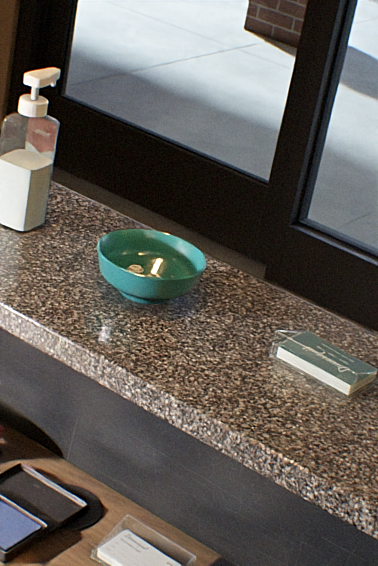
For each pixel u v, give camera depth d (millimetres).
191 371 1218
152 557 1389
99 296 1325
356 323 3746
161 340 1263
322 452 1129
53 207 1512
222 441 1147
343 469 1109
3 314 1279
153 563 1380
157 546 1429
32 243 1412
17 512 1415
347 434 1164
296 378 1241
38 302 1290
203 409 1159
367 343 1335
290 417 1173
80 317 1276
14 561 1362
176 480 1445
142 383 1188
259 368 1247
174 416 1175
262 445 1123
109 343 1239
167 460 1445
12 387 1572
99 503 1480
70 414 1522
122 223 1505
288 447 1126
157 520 1473
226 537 1423
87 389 1493
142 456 1468
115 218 1514
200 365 1231
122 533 1414
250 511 1390
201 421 1156
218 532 1428
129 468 1486
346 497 1080
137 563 1375
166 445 1440
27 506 1446
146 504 1485
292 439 1140
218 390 1195
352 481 1095
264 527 1384
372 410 1211
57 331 1243
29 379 1549
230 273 1432
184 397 1172
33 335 1260
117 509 1478
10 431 1584
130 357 1222
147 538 1439
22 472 1502
